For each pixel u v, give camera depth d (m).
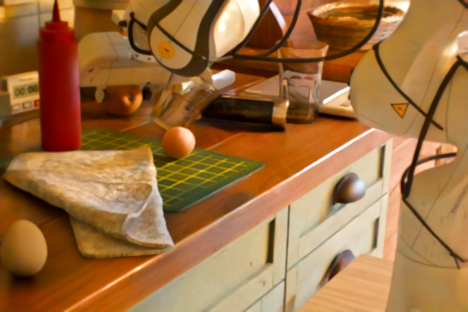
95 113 1.386
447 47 0.942
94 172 1.079
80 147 1.204
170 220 0.963
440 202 0.980
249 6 1.165
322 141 1.274
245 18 1.157
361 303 1.209
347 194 1.372
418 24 0.931
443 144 2.335
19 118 1.345
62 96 1.148
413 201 1.003
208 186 1.067
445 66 0.951
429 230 0.993
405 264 1.031
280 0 2.291
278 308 1.257
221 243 0.984
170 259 0.893
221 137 1.278
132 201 0.980
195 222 0.960
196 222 0.960
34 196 1.022
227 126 1.336
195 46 1.082
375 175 1.543
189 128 1.319
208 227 0.952
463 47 2.334
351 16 2.071
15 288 0.793
